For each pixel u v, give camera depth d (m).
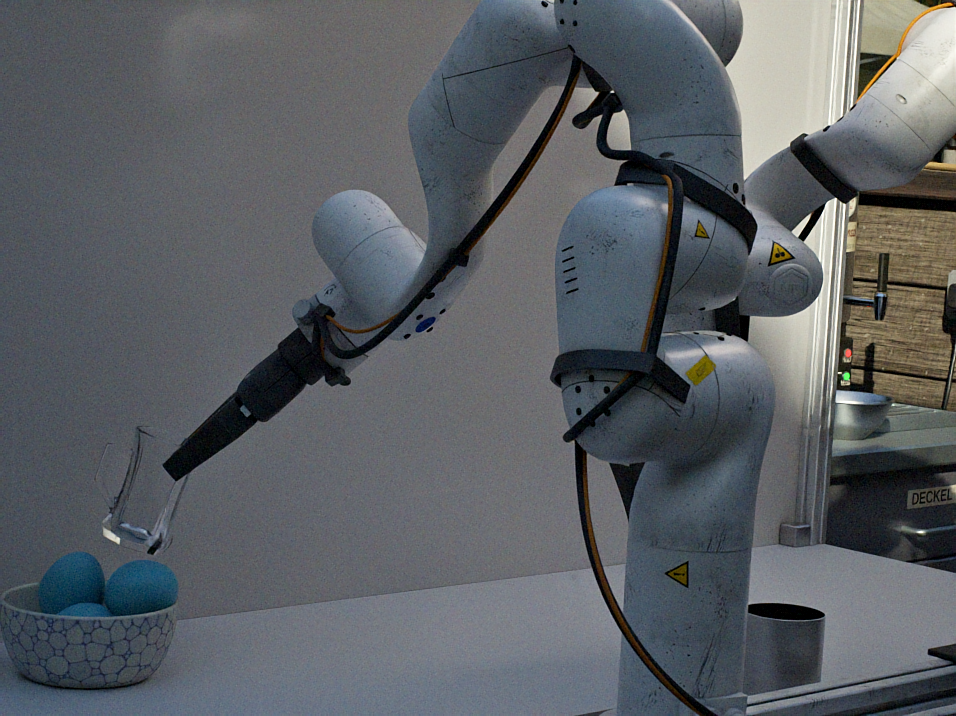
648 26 1.627
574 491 2.566
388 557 2.386
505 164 2.437
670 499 1.645
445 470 2.427
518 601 2.387
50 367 2.078
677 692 1.544
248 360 2.232
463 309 2.419
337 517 2.332
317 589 2.325
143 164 2.122
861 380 3.852
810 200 2.059
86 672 1.906
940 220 3.724
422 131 1.821
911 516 3.311
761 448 1.654
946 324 3.720
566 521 2.563
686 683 1.645
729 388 1.622
